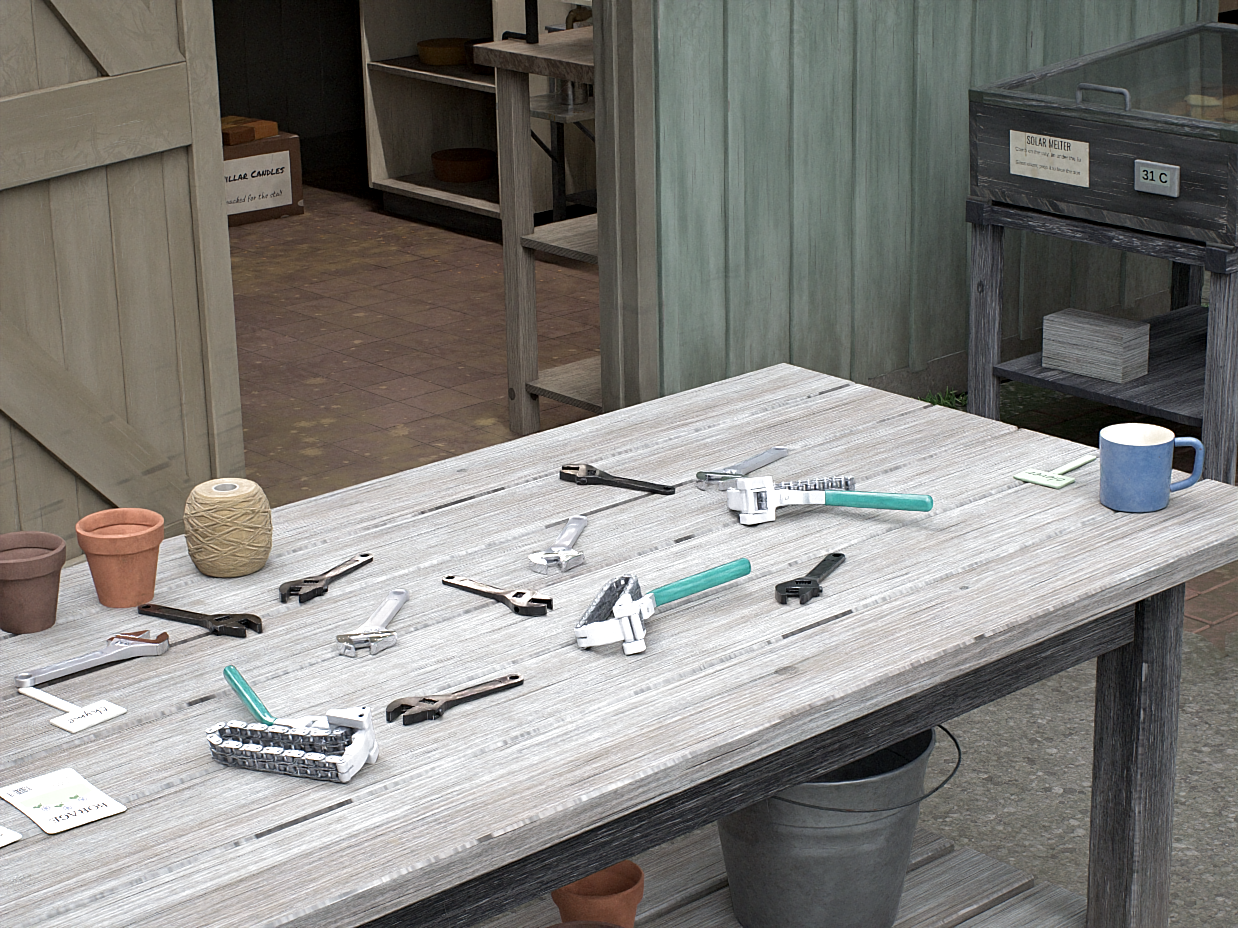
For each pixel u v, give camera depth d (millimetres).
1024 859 3781
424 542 2838
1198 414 5128
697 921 3107
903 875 3065
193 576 2754
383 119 7825
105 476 4303
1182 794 3973
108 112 4169
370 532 2873
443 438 5746
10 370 4097
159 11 4246
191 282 4412
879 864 3002
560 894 2973
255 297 6958
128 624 2628
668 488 2980
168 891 2079
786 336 5554
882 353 5776
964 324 5942
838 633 2563
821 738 2551
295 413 5949
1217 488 2949
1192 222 4982
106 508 4343
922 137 5677
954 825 3890
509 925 3108
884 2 5524
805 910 3010
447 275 7139
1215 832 3849
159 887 2086
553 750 2317
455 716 2393
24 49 4031
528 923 3112
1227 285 4957
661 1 5076
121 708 2417
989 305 5430
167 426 4425
